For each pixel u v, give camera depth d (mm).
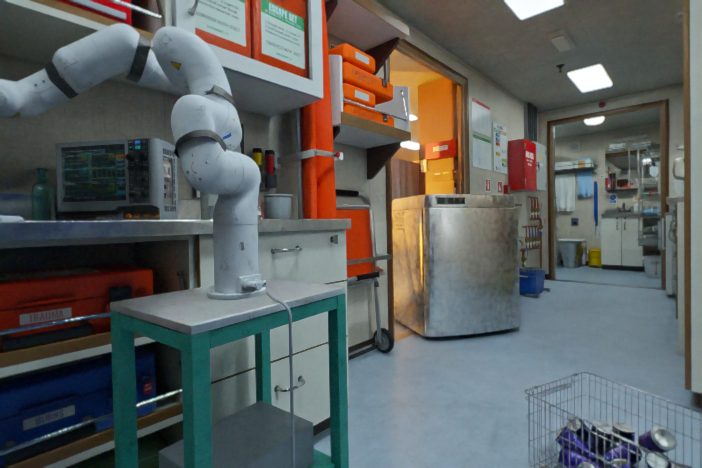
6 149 1055
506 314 2516
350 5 1742
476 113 3385
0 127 1046
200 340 576
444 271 2377
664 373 1848
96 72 783
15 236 694
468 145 3239
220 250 769
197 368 572
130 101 1290
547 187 4736
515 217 2547
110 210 996
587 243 6114
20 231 699
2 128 1049
